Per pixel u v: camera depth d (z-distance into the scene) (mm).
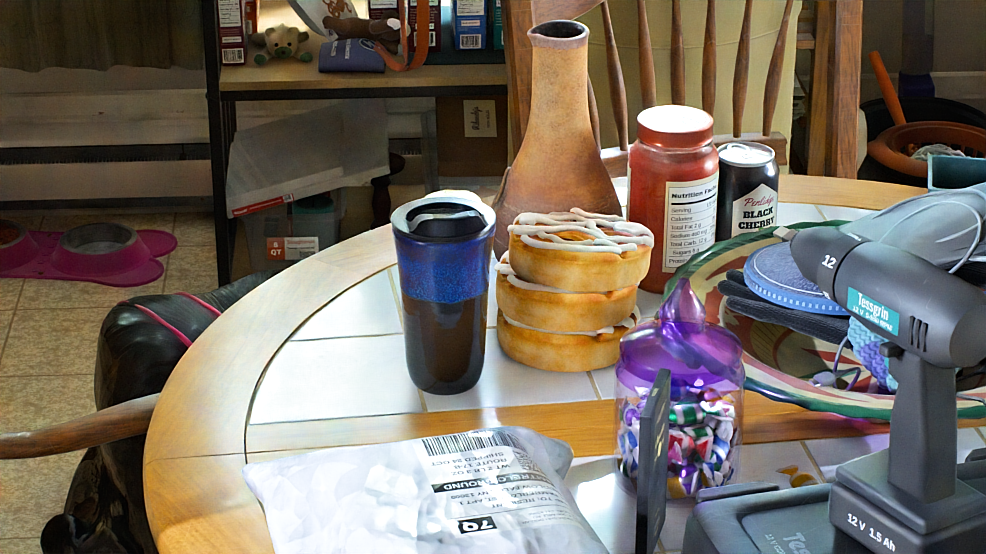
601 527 1710
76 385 3539
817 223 2062
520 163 2059
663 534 1700
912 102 4014
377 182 3699
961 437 1839
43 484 3256
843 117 2636
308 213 3647
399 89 3525
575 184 2040
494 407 1888
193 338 2908
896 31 4127
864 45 4135
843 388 1891
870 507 1508
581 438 1837
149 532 2896
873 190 2317
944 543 1481
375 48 3517
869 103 3993
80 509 3082
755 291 1909
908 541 1478
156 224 4119
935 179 2174
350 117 3840
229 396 1904
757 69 2944
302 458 1659
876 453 1548
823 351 1954
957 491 1501
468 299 1859
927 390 1460
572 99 2023
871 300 1458
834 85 2627
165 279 3900
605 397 1903
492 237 1854
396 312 2054
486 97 3874
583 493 1756
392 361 1964
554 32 2041
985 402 1732
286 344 1994
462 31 3613
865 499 1516
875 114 3990
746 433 1844
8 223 4029
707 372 1945
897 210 2000
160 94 4077
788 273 1901
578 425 1857
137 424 2038
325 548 1591
